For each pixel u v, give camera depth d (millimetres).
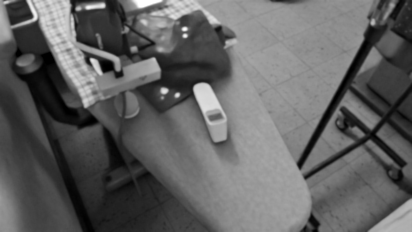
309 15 2295
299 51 2070
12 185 767
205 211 534
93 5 381
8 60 1548
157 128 631
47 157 1325
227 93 686
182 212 1437
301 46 2099
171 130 628
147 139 616
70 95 1839
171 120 643
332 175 1549
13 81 1412
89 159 1593
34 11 696
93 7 378
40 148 1278
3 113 1000
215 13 2302
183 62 676
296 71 1963
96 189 1499
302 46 2099
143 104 667
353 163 1589
